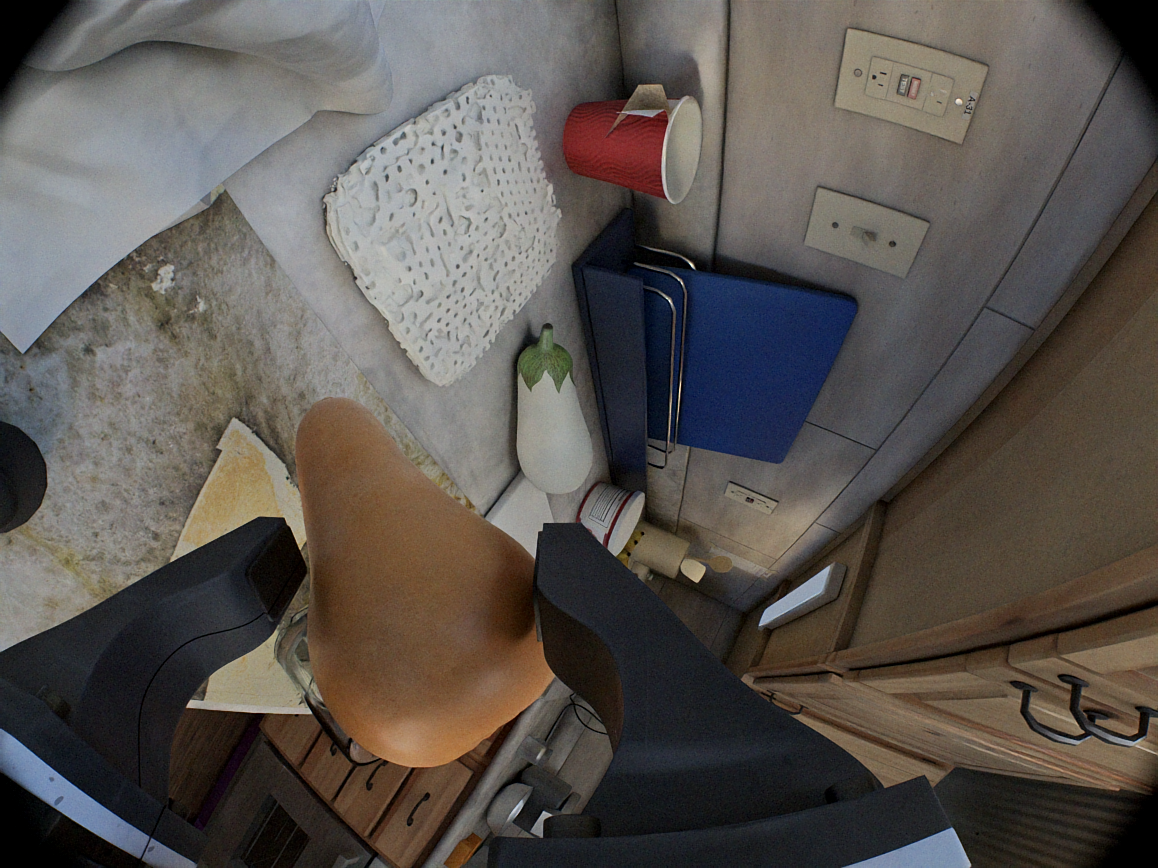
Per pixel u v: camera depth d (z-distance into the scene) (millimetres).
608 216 432
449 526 97
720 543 1216
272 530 87
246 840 941
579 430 411
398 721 73
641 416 572
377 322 243
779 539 998
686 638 61
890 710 549
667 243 489
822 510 796
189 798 999
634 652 59
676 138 328
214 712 1080
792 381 552
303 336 201
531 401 386
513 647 83
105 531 132
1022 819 676
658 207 453
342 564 87
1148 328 163
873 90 245
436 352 278
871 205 327
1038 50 147
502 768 1036
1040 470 273
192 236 132
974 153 235
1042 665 202
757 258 454
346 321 223
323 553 94
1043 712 262
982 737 468
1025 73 164
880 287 392
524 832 1374
